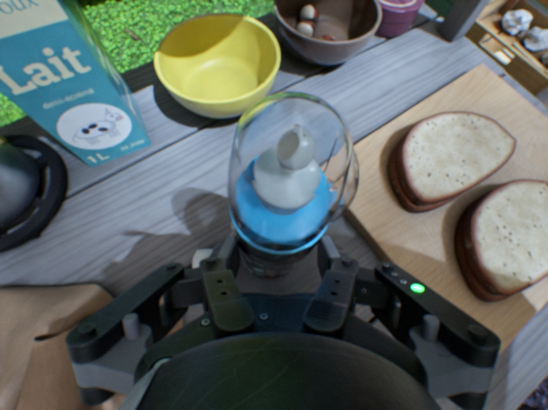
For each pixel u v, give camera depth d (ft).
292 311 0.313
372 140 0.987
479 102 1.075
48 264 0.854
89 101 0.744
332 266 0.417
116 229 0.903
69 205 0.927
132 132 0.921
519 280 0.735
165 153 1.011
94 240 0.887
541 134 1.031
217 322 0.253
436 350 0.273
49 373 0.534
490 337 0.255
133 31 4.714
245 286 0.855
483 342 0.249
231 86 1.095
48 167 0.975
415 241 0.858
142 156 1.010
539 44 2.460
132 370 0.256
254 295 0.354
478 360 0.247
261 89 0.884
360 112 1.111
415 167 0.854
